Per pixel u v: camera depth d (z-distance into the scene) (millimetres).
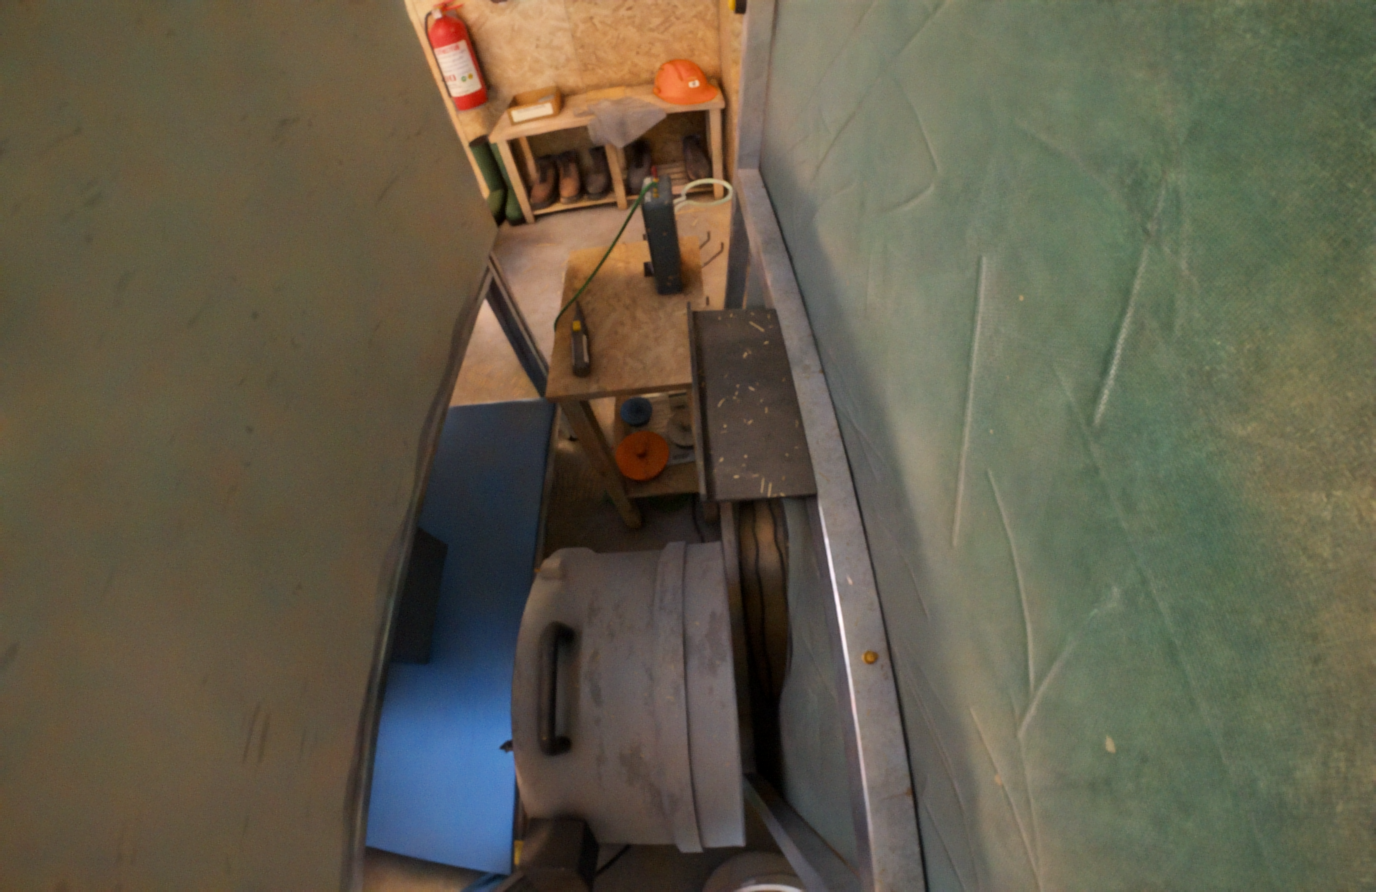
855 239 317
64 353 167
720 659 529
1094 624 125
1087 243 123
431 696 801
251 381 306
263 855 234
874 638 283
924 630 241
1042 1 113
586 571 682
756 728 877
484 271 805
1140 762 96
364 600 430
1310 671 56
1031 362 157
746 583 1108
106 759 154
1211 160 76
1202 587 87
